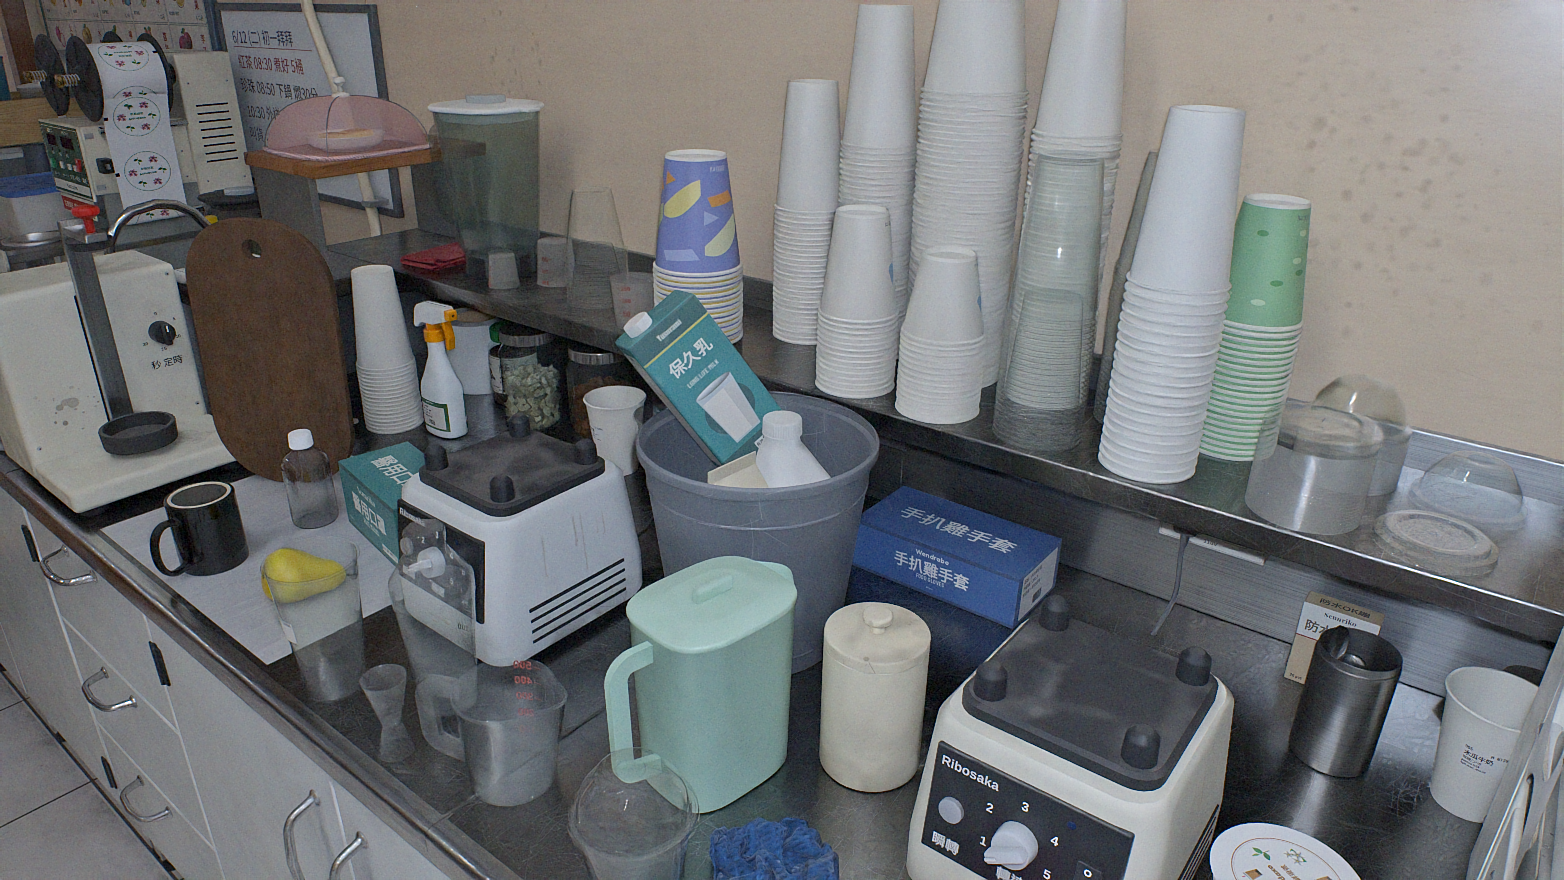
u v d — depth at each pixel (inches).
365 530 53.09
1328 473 39.51
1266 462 40.39
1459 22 35.30
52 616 66.19
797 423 42.60
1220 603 47.17
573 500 43.32
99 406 58.90
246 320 55.14
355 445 64.36
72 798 80.50
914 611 47.86
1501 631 39.91
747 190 58.26
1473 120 35.97
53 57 81.64
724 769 35.45
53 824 77.89
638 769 35.14
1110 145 40.69
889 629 36.32
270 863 51.07
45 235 84.06
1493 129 35.67
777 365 50.17
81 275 55.80
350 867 43.06
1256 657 44.69
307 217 63.84
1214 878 26.30
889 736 35.91
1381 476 39.31
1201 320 36.00
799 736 39.76
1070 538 51.16
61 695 73.36
